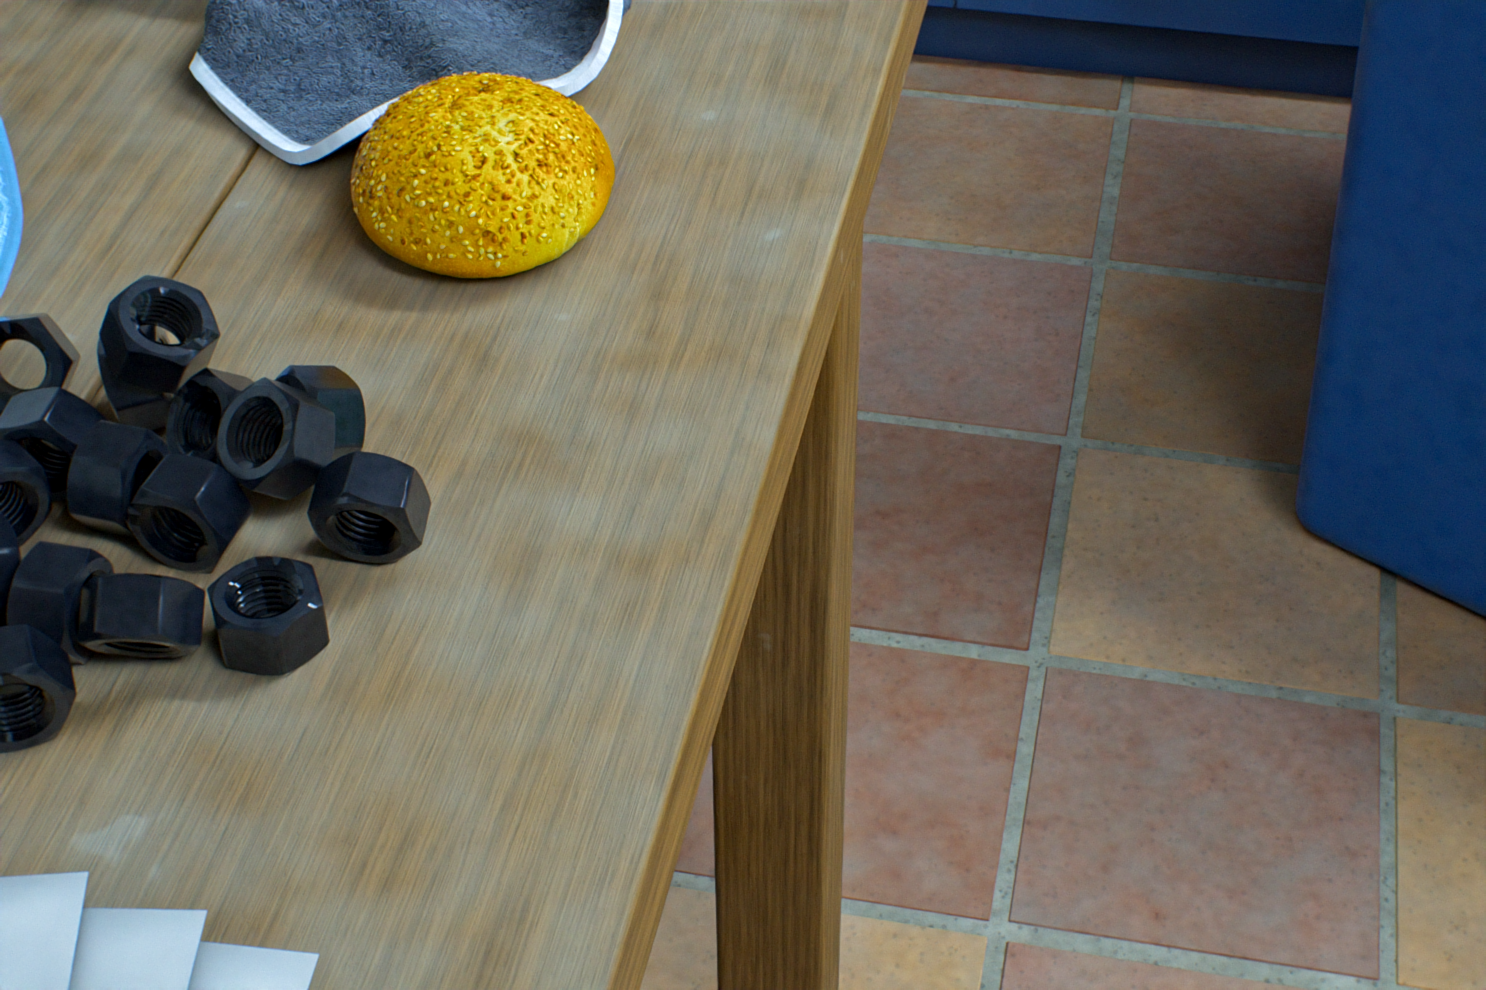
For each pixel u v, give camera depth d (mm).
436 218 615
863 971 1378
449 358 606
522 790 494
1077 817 1466
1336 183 1996
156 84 709
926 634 1589
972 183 2001
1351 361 1532
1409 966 1377
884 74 710
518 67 696
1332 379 1552
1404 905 1411
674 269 635
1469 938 1392
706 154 677
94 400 595
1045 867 1436
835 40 725
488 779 497
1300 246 1927
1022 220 1959
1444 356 1480
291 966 459
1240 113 2081
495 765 499
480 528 556
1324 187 1991
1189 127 2064
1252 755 1504
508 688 517
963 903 1416
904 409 1772
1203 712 1533
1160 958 1385
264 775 498
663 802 492
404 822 488
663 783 495
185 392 563
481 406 591
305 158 666
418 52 700
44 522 560
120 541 554
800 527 1034
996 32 2127
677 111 695
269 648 513
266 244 645
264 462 536
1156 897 1418
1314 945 1389
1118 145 2045
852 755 1507
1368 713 1531
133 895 474
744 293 626
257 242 646
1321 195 1982
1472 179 1393
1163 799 1476
